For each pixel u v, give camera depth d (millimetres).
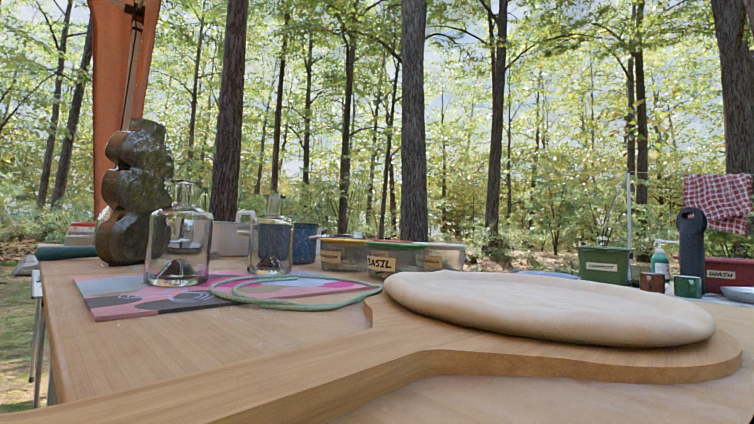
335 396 128
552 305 303
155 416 96
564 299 335
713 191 2124
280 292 355
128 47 1381
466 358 174
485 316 214
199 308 278
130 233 510
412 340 185
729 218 2082
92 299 277
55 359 171
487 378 170
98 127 1325
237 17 7935
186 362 171
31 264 4951
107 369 157
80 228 826
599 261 1458
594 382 170
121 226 497
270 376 127
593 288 376
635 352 193
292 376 129
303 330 237
